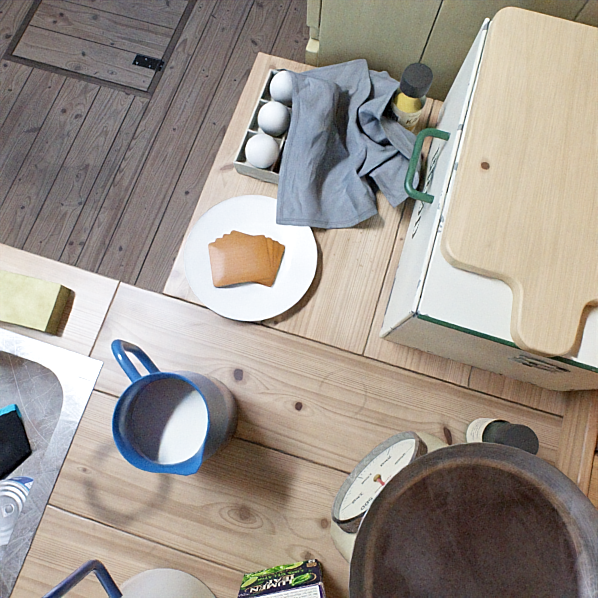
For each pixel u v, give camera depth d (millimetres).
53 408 679
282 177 578
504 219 408
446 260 414
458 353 509
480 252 401
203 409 453
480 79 446
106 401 540
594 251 403
